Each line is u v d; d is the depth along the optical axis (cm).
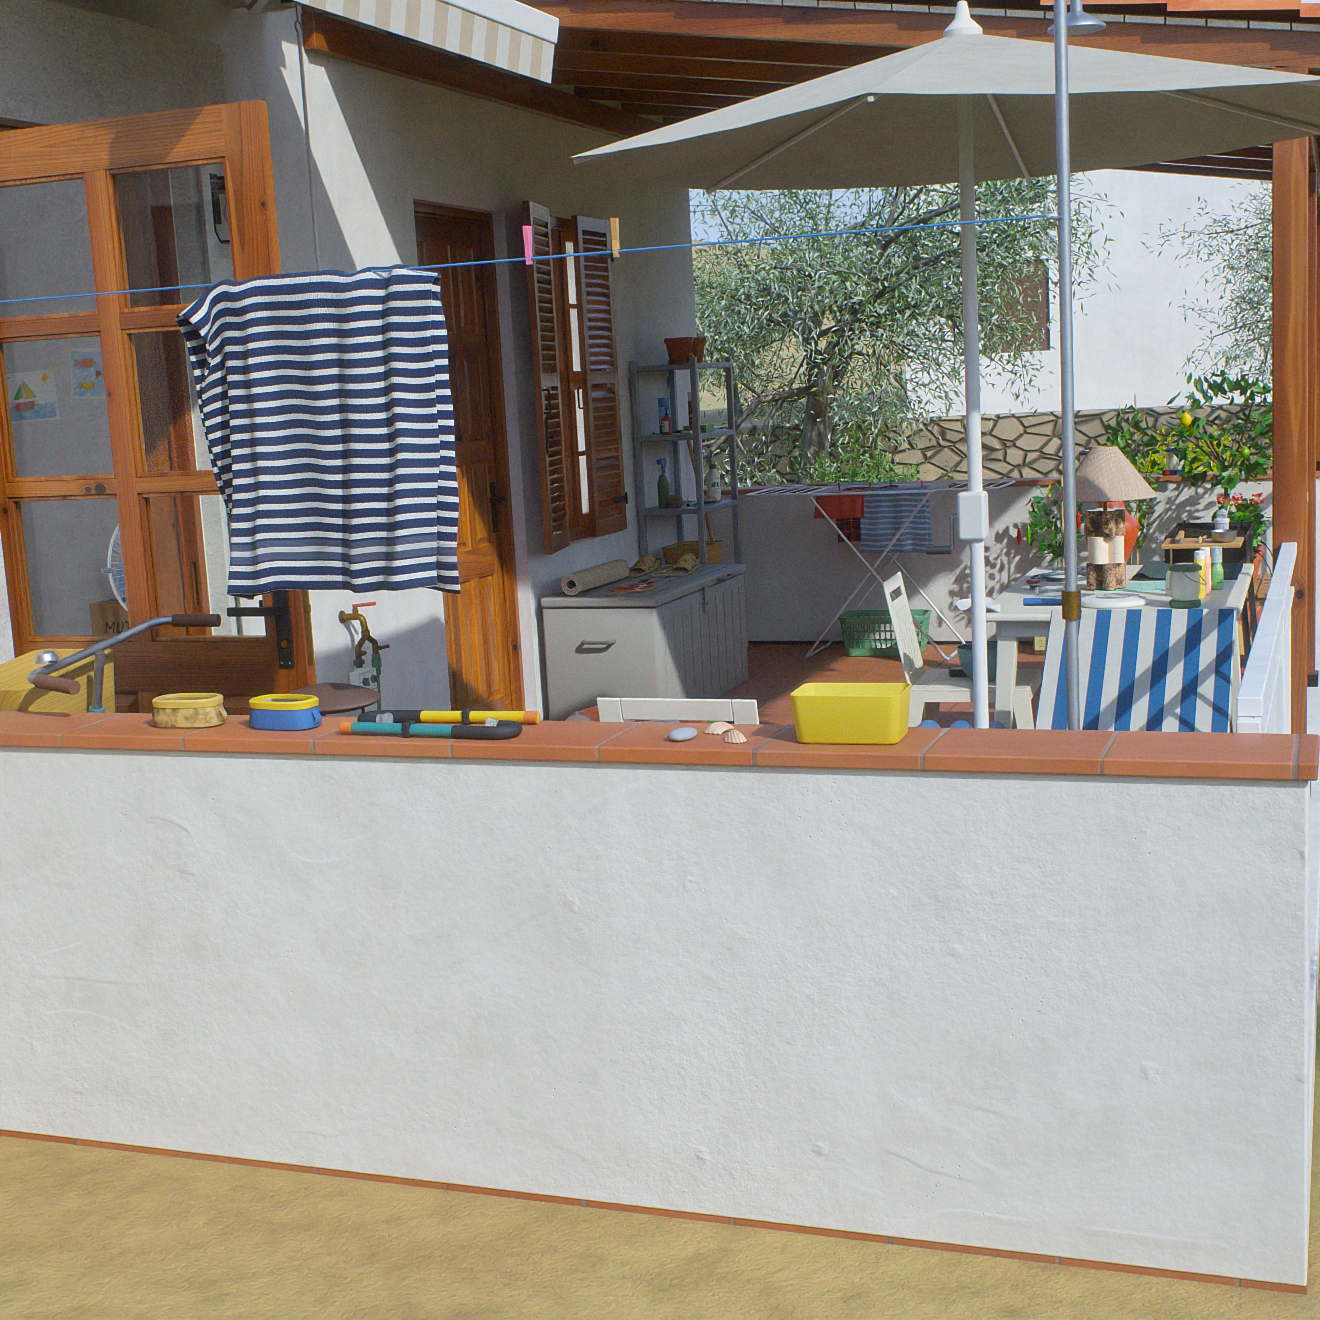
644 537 936.3
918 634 961.6
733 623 895.5
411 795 343.7
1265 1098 296.1
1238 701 311.3
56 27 483.2
